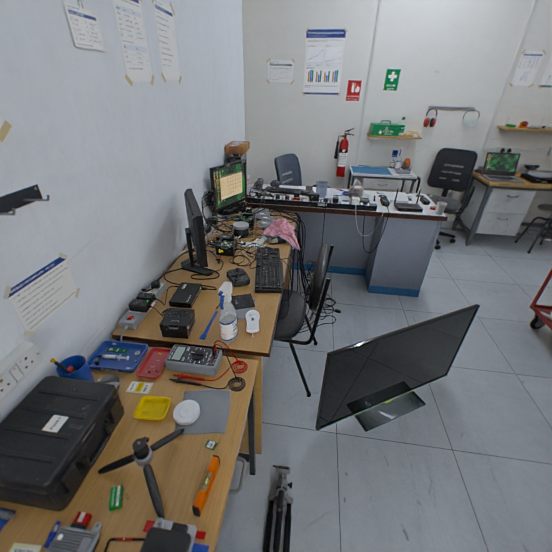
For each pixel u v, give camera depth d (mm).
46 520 697
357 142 3800
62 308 978
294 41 3369
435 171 3744
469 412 1798
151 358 1109
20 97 780
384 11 3138
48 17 838
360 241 2895
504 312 2613
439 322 1587
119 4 1112
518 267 3281
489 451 1606
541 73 3217
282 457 1560
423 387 1942
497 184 3266
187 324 1175
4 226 769
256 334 1231
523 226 4030
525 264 3340
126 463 749
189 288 1447
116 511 715
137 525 693
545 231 3655
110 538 670
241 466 1519
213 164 2282
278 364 2079
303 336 2316
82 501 730
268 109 3749
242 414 932
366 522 1333
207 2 1900
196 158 1951
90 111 1021
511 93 3339
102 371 1059
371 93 3517
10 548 654
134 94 1250
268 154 4021
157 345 1242
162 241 1601
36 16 803
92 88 1020
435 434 1679
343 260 3023
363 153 3855
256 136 3928
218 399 973
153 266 1531
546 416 1785
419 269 2638
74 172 977
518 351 2226
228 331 1147
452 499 1415
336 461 1548
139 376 1027
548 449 1621
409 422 1737
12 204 781
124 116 1199
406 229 2472
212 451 836
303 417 1750
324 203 2441
